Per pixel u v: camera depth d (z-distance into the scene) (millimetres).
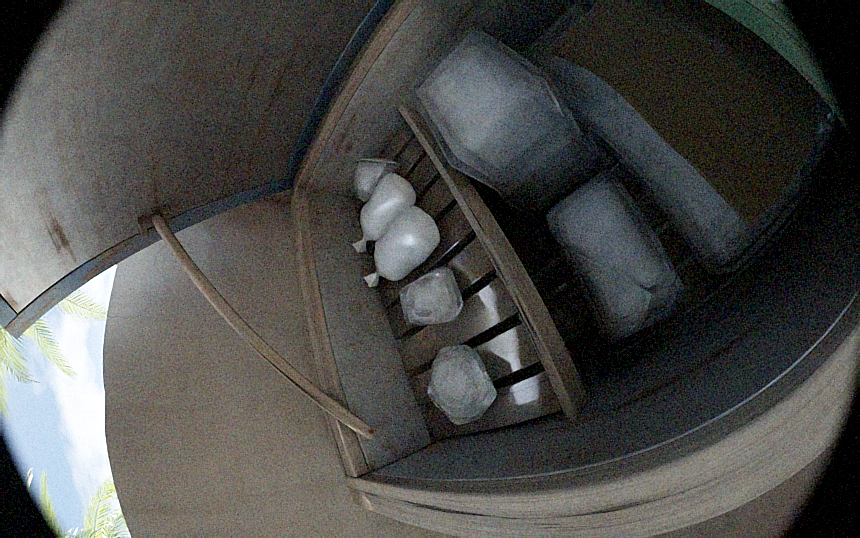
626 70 263
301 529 331
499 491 164
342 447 369
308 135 565
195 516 216
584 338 488
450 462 298
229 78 264
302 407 516
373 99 509
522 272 361
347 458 356
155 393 307
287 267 705
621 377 294
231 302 538
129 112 151
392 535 421
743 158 145
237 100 314
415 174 537
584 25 299
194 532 190
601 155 462
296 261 569
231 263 588
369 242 661
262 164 511
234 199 512
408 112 520
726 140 163
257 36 236
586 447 167
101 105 101
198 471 283
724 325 168
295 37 291
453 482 222
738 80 110
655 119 247
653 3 174
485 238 354
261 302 595
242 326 348
